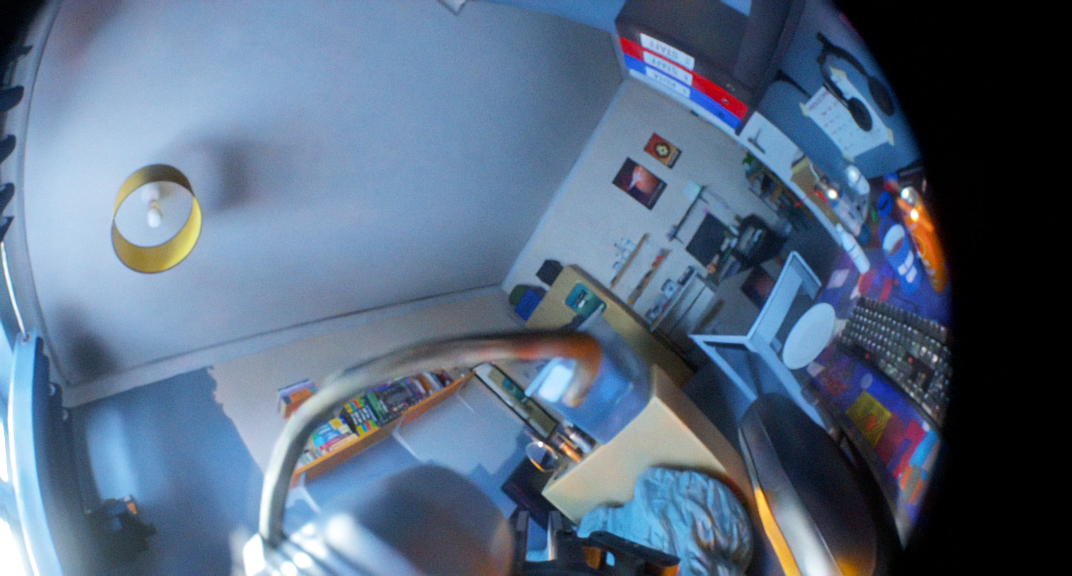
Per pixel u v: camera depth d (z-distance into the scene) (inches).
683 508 30.88
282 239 58.51
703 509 29.15
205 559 32.00
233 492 43.39
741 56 8.85
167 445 41.92
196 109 29.07
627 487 48.46
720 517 27.62
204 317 54.66
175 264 32.29
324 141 49.81
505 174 100.91
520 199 121.69
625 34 17.39
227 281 54.31
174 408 47.77
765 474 7.42
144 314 42.34
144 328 43.72
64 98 10.42
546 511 62.30
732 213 95.16
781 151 38.02
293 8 26.61
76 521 14.72
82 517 16.13
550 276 137.31
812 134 12.56
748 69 9.43
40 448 12.37
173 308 47.28
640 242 121.95
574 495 55.45
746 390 48.42
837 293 12.68
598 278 142.83
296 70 35.75
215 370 59.48
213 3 18.07
